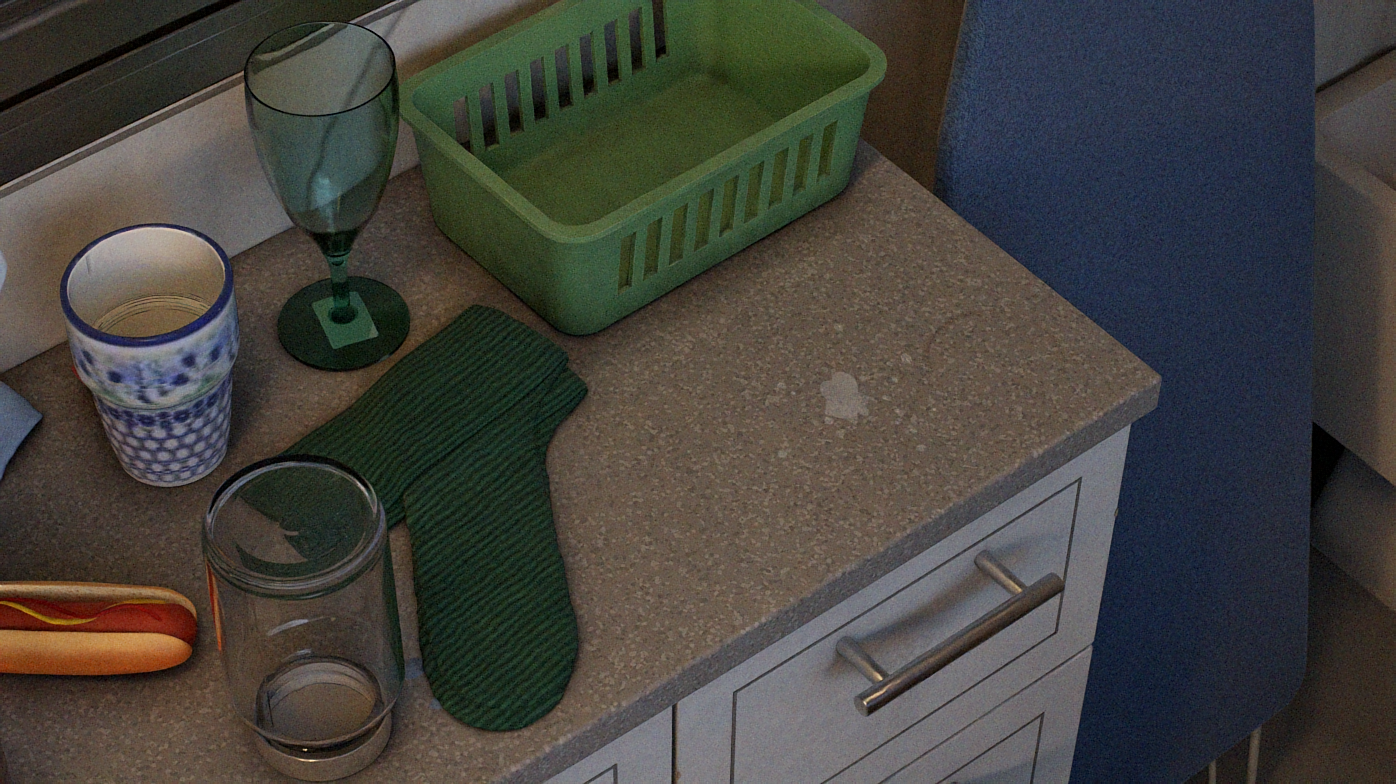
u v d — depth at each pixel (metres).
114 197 1.522
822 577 1.450
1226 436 2.009
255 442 1.507
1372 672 2.440
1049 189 1.761
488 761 1.367
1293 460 2.079
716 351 1.559
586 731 1.384
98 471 1.491
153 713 1.382
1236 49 1.814
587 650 1.415
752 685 1.485
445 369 1.525
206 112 1.530
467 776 1.360
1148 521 1.996
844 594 1.466
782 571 1.452
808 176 1.606
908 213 1.638
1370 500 2.471
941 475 1.499
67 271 1.423
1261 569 2.121
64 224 1.509
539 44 1.615
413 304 1.581
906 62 1.910
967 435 1.519
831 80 1.628
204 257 1.449
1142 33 1.748
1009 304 1.588
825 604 1.459
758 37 1.664
